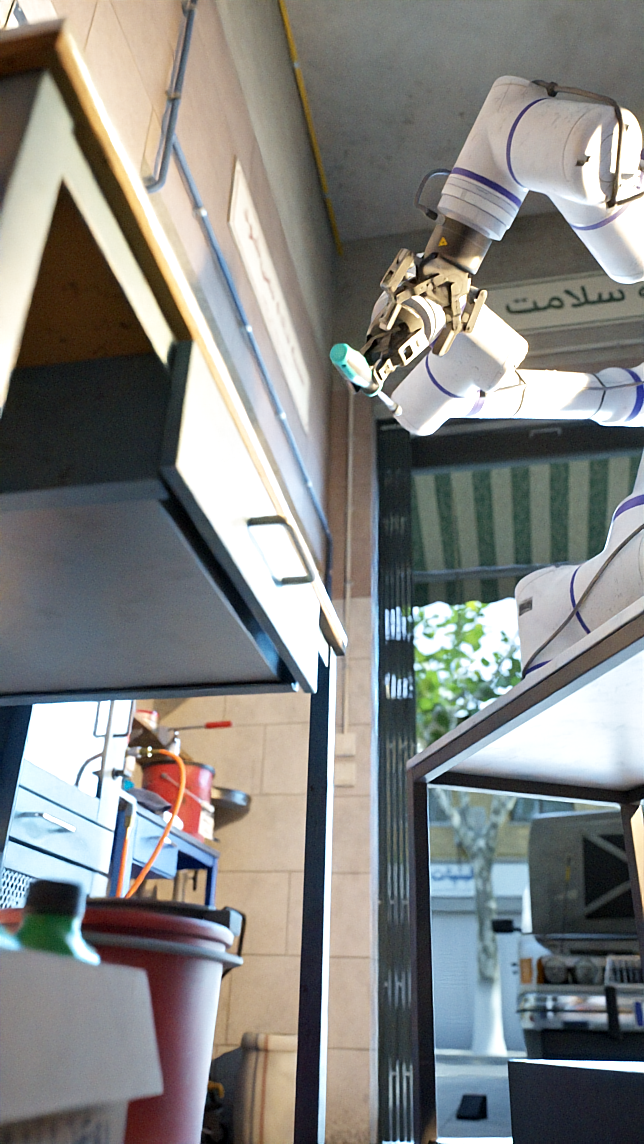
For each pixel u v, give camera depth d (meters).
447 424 4.345
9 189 0.432
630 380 1.663
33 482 0.638
